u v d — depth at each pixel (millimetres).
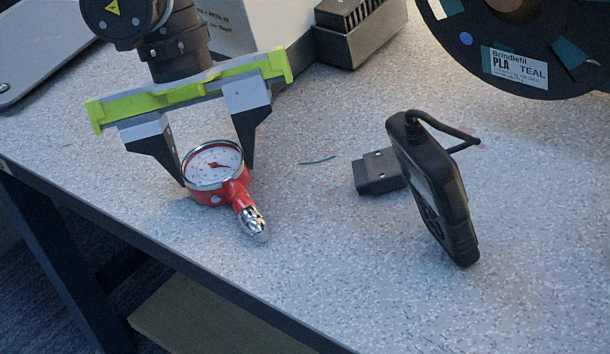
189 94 757
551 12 665
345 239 738
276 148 846
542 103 814
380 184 756
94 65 1030
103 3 683
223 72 774
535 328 634
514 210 723
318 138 844
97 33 693
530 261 680
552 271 669
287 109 889
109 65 1023
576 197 719
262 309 716
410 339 650
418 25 951
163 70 757
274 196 796
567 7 653
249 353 1328
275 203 789
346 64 905
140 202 829
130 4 678
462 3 720
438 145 618
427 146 607
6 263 2018
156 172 858
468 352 631
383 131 832
